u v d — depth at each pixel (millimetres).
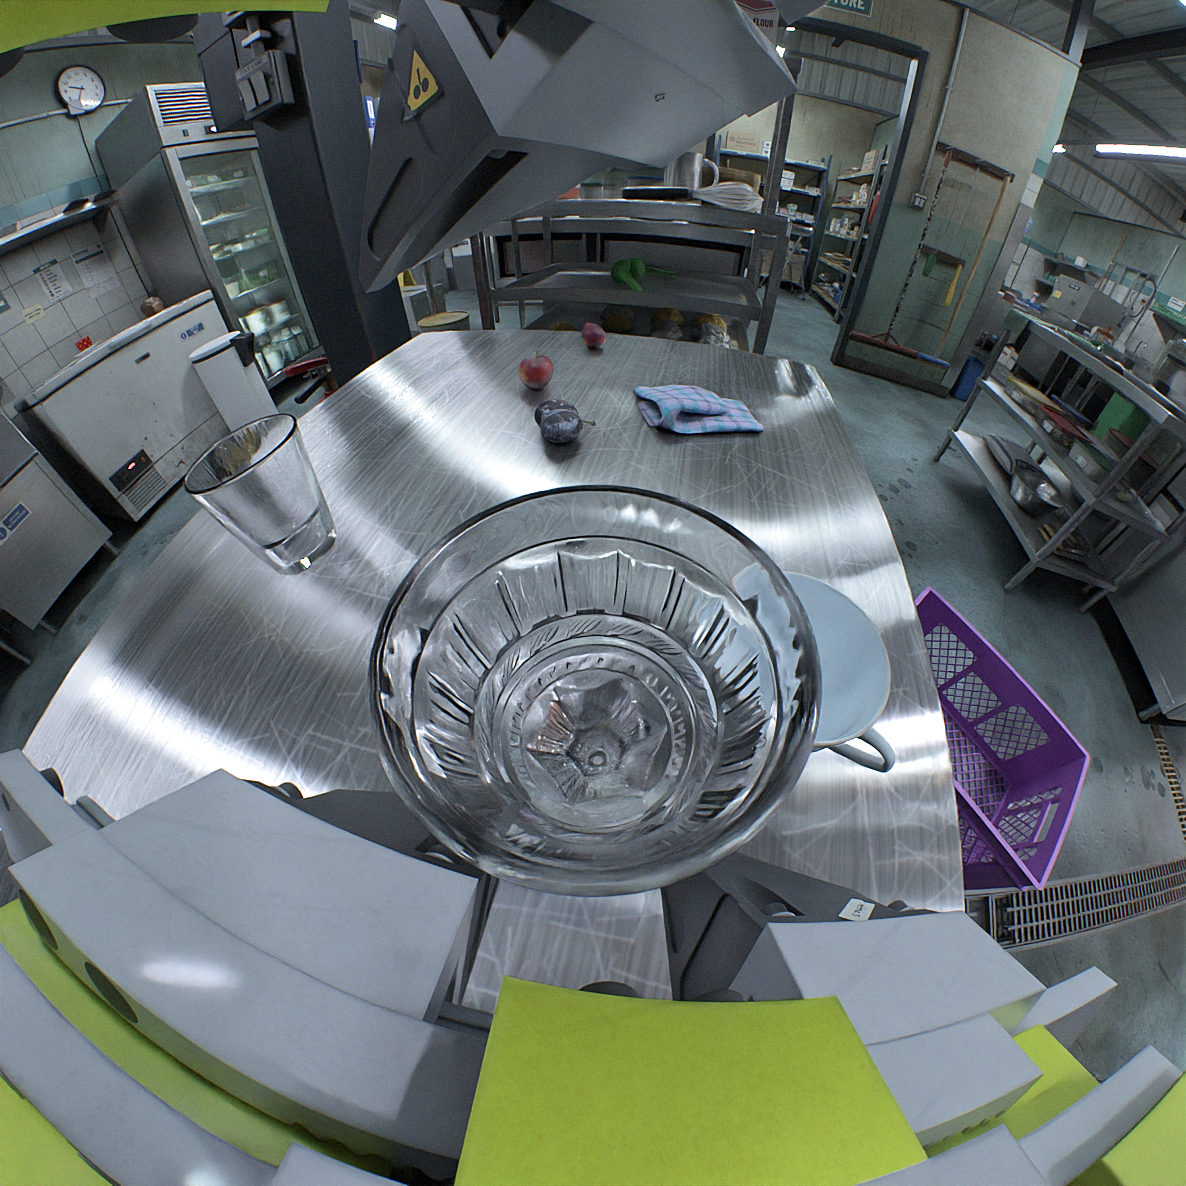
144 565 1168
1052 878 555
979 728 791
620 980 119
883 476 1545
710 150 1552
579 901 140
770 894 58
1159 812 562
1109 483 695
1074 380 1081
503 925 132
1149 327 1721
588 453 331
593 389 412
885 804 160
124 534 1305
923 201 1389
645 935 131
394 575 246
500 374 444
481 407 388
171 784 146
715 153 3404
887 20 689
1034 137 821
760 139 3130
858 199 2688
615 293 659
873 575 252
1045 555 964
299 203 398
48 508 820
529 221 868
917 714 188
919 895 130
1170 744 686
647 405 376
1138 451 585
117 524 1361
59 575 908
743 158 3363
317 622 221
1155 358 1746
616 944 129
